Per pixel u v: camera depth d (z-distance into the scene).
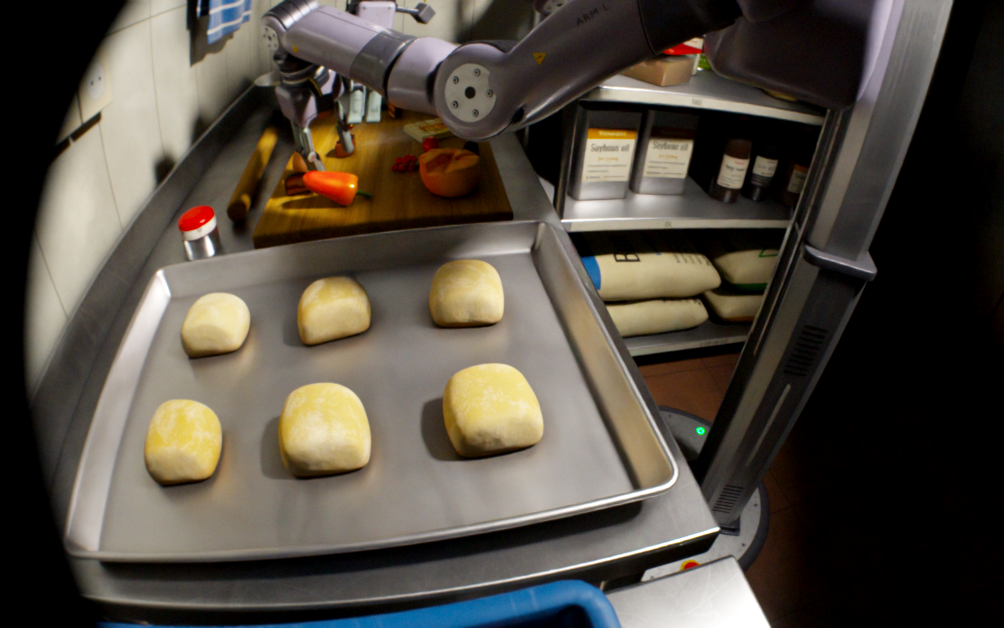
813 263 0.666
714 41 0.506
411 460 0.412
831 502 1.482
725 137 1.412
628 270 1.505
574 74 0.404
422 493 0.390
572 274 0.585
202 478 0.335
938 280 2.080
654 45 0.385
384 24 0.530
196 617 0.268
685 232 1.889
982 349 1.874
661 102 1.143
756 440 0.890
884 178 0.587
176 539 0.292
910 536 1.402
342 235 0.639
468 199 0.718
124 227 0.488
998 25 1.433
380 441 0.419
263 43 1.048
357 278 0.581
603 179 1.354
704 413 1.699
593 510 0.371
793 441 1.658
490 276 0.547
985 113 1.649
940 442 1.744
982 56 1.570
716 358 1.917
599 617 0.201
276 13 0.423
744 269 1.661
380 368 0.482
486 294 0.529
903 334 2.270
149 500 0.306
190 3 0.568
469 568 0.353
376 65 0.436
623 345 0.569
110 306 0.437
